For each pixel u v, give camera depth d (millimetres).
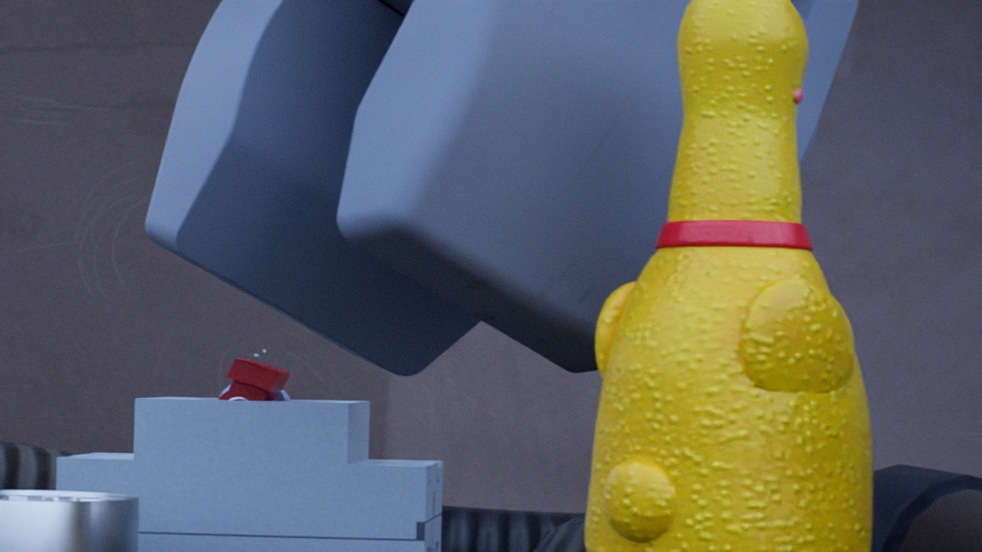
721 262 382
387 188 401
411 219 399
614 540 384
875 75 782
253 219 449
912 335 778
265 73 450
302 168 452
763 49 388
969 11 784
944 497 434
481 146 403
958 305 779
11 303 769
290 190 451
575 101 413
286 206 451
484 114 402
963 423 777
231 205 446
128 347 770
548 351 430
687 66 392
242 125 444
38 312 770
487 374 773
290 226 453
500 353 774
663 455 377
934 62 783
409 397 772
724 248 384
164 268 772
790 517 372
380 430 771
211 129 448
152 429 535
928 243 780
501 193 406
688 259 386
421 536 528
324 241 457
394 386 772
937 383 778
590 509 392
